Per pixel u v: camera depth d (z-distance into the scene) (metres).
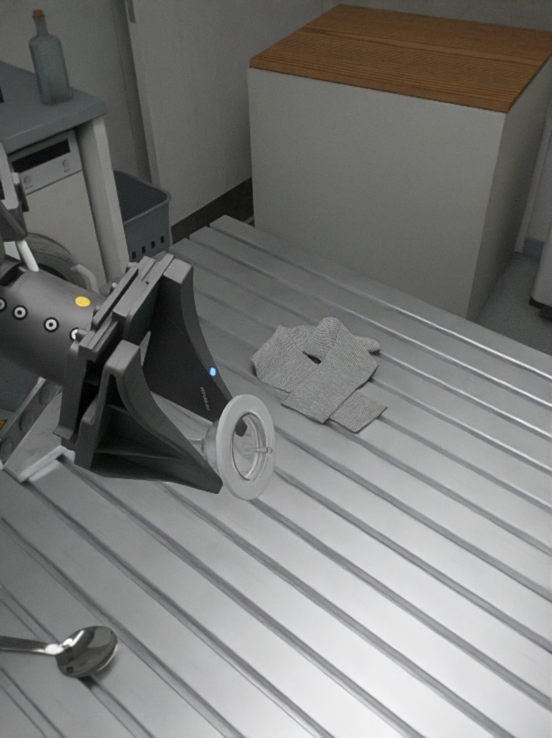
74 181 1.711
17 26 2.024
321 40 2.204
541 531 0.714
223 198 2.708
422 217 2.101
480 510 0.741
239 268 1.073
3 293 0.391
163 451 0.417
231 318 0.982
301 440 0.812
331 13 2.405
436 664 0.616
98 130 1.626
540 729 0.575
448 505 0.740
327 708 0.590
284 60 2.081
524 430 0.816
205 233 1.150
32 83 1.664
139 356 0.367
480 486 0.758
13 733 0.581
